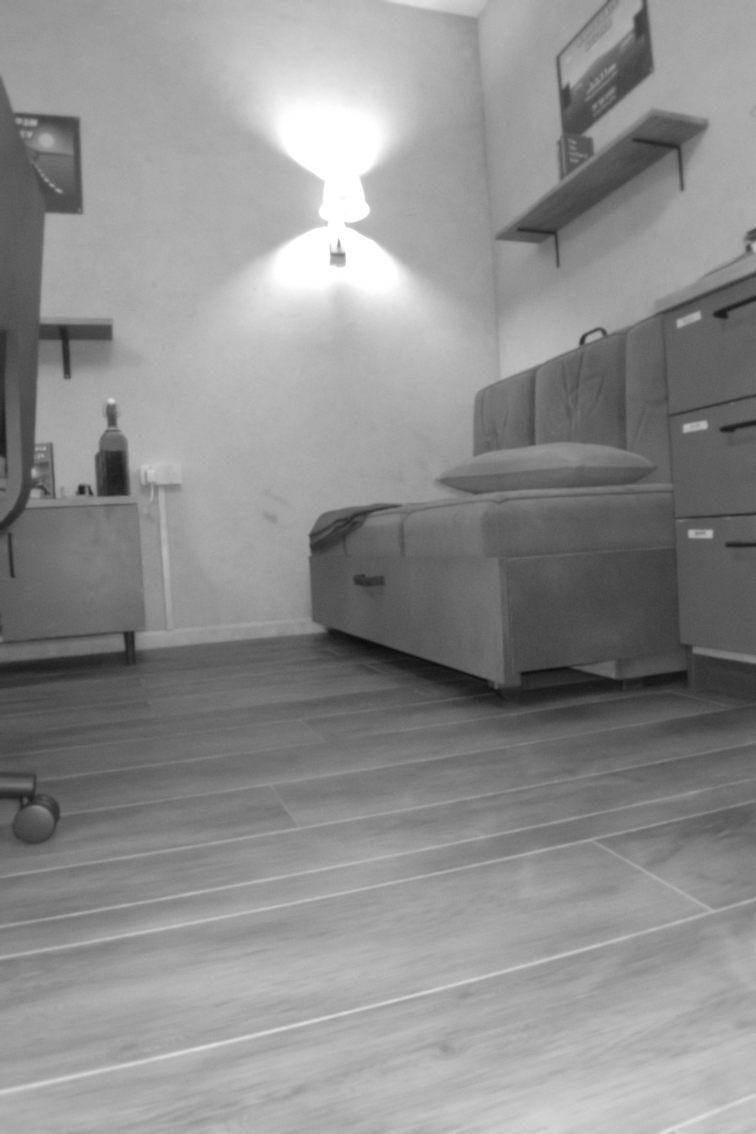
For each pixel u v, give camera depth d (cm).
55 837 94.9
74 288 269.4
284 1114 45.8
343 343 302.2
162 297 279.4
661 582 160.5
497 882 76.5
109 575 231.1
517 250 303.8
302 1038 53.3
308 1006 57.2
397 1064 50.0
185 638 282.4
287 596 296.2
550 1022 53.4
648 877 75.2
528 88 286.7
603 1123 43.4
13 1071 50.4
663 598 160.8
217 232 285.6
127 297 275.4
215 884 79.5
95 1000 58.9
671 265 222.6
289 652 249.2
